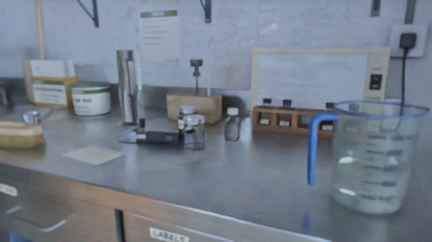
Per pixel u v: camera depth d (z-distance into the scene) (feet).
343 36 3.088
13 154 2.342
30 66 4.392
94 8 4.300
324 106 2.929
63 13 4.592
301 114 2.753
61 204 2.034
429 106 2.923
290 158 2.220
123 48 4.279
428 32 2.789
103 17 4.296
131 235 1.817
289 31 3.294
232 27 3.548
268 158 2.223
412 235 1.313
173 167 2.067
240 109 3.619
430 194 3.101
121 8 4.132
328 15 3.099
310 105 2.982
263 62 3.075
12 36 5.201
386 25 2.912
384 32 2.932
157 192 1.713
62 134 2.874
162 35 3.960
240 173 1.963
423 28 2.666
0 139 2.501
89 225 1.962
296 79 2.979
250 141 2.624
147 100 4.165
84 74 4.710
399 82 2.980
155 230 1.720
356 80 2.758
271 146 2.489
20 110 4.000
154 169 2.035
